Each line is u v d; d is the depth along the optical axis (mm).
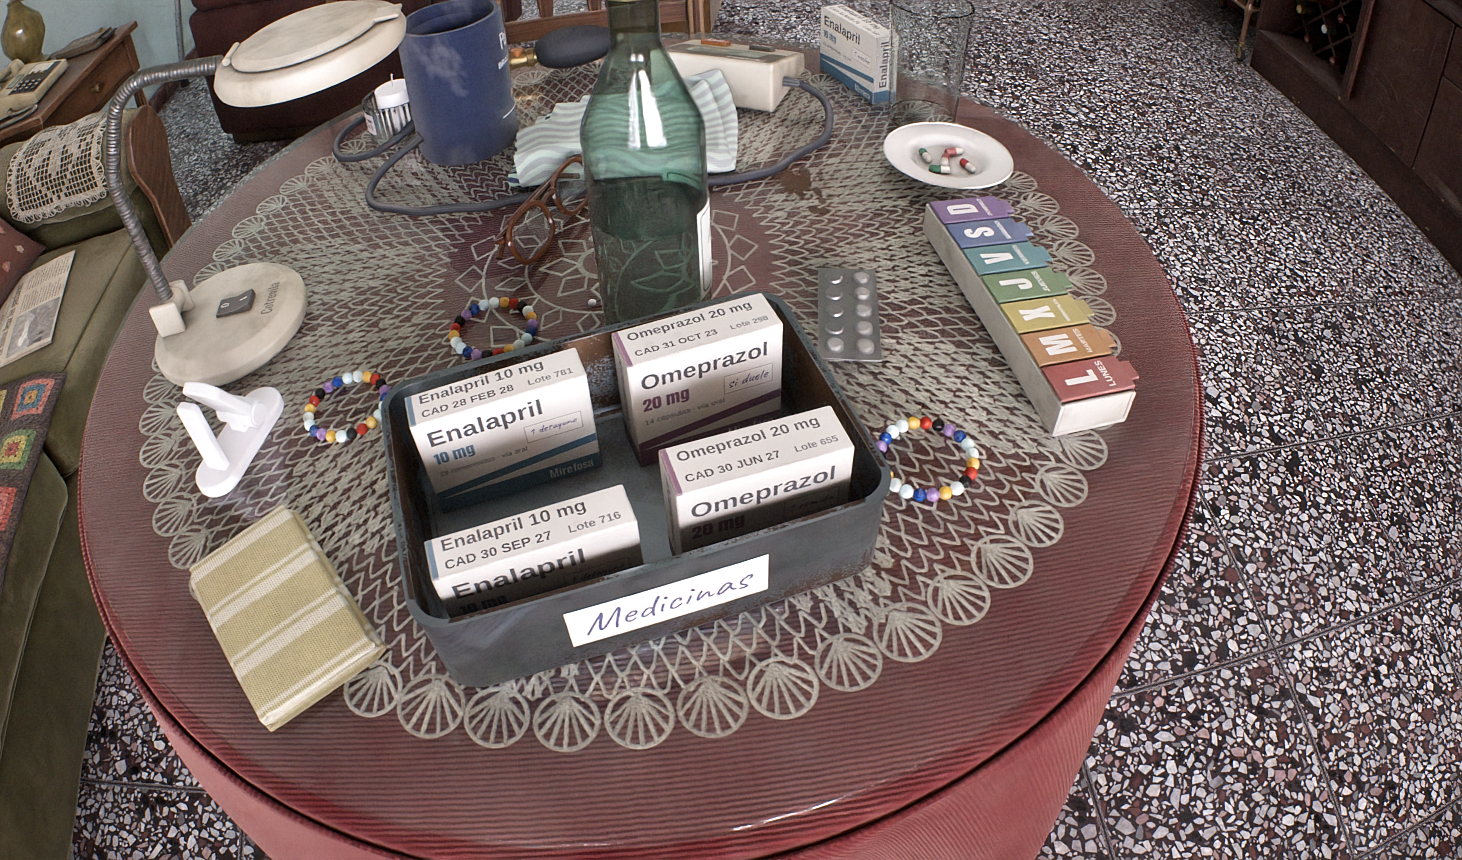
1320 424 1556
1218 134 2384
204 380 586
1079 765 538
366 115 804
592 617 420
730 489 425
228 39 2141
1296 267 1919
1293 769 1080
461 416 466
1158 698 1193
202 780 479
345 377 588
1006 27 2867
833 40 860
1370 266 1942
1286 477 1467
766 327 493
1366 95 2171
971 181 725
